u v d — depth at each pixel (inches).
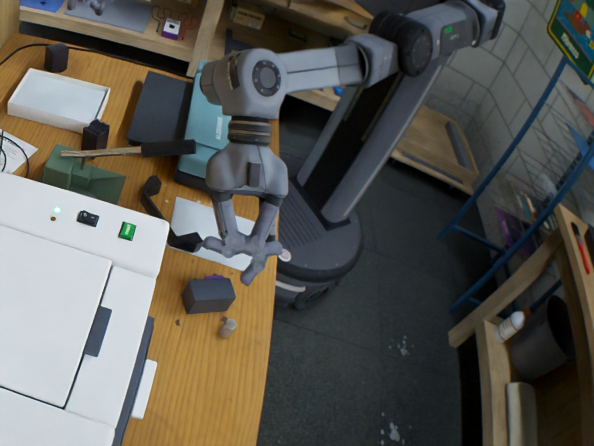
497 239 70.91
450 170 78.09
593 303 29.75
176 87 38.76
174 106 37.27
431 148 82.18
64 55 39.95
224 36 86.79
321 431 55.62
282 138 87.73
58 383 19.70
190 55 83.62
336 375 60.09
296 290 60.15
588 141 41.74
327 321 65.04
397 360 60.89
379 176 83.27
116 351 21.02
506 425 44.31
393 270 70.33
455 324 63.95
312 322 65.00
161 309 28.38
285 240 60.45
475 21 25.59
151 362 24.72
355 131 52.78
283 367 61.12
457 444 52.11
